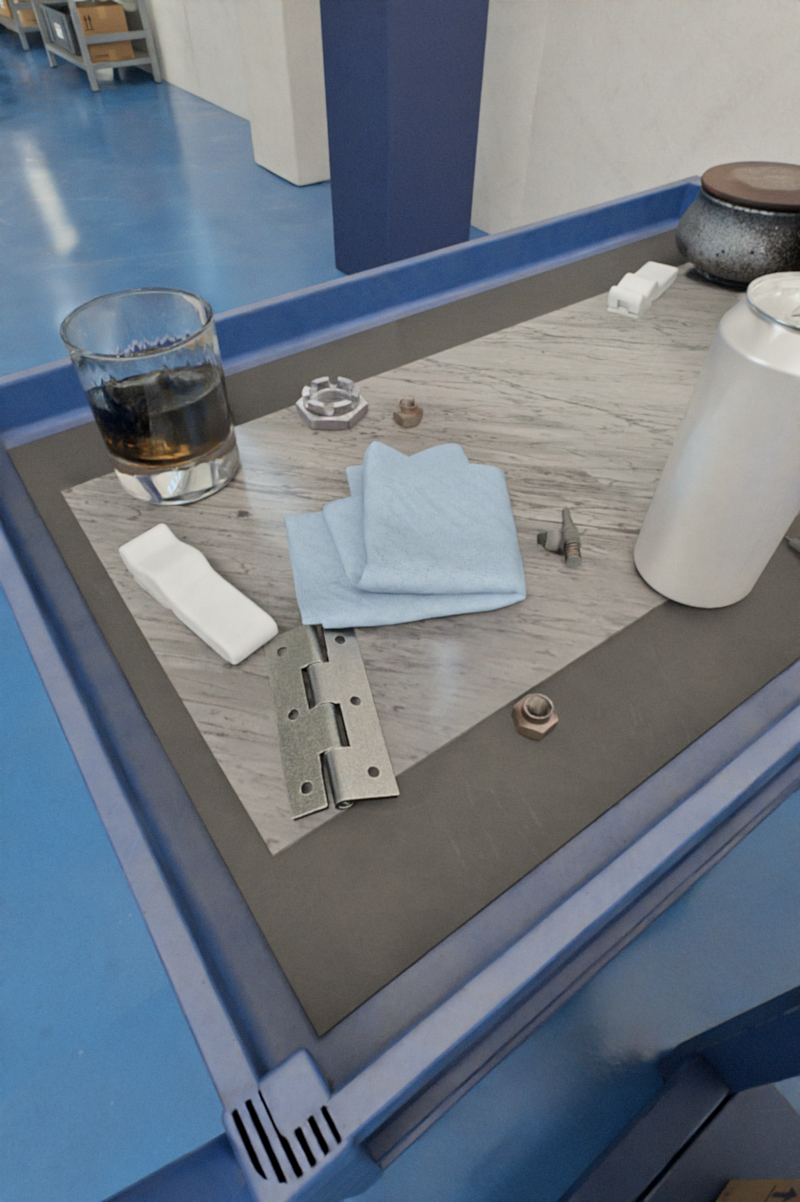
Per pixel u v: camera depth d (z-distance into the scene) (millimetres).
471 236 2888
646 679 337
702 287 637
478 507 386
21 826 1131
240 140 3870
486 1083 895
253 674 336
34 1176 834
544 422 485
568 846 283
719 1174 699
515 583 348
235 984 247
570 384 519
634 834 286
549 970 241
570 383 520
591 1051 919
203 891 270
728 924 1029
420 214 2302
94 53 4574
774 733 276
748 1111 734
